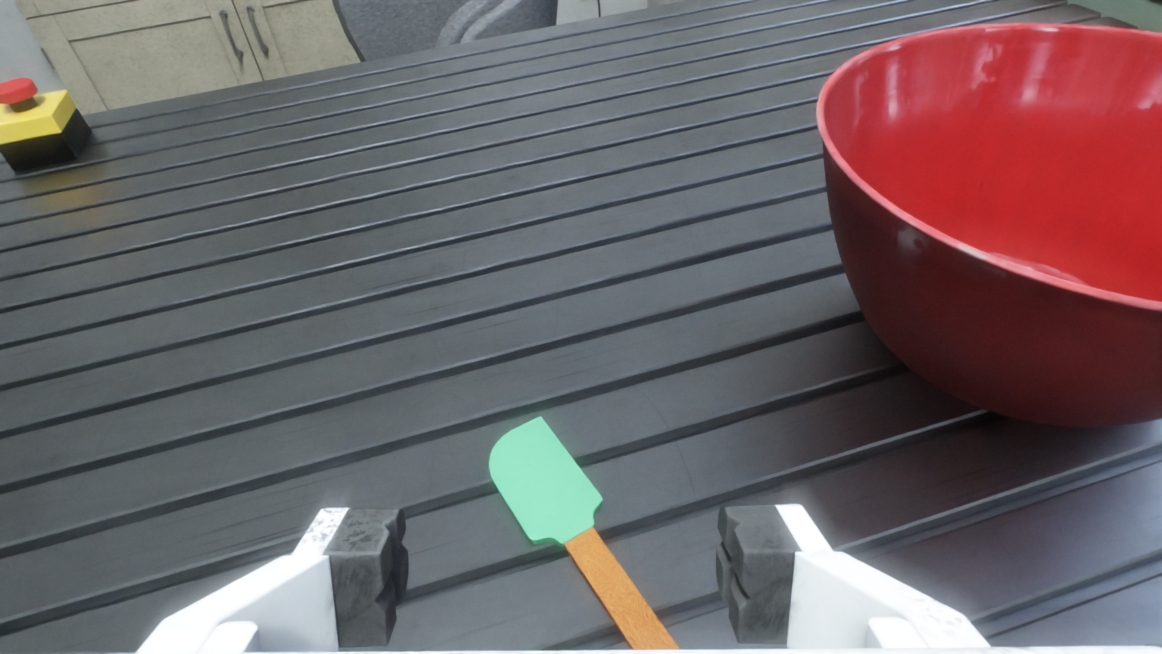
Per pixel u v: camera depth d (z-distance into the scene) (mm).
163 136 772
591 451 404
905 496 364
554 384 445
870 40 803
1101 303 261
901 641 87
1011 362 315
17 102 715
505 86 794
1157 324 258
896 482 371
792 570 109
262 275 560
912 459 381
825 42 810
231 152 729
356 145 716
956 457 379
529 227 579
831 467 393
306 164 694
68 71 1623
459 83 811
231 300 539
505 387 446
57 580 370
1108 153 448
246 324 517
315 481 404
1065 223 470
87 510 402
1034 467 371
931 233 291
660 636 317
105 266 589
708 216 574
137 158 737
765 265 516
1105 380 296
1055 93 452
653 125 693
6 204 686
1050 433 386
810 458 387
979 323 308
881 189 475
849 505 363
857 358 439
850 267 385
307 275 561
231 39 1643
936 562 337
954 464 376
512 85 794
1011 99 462
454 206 615
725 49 819
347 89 826
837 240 397
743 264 519
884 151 467
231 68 1728
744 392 426
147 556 376
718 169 621
